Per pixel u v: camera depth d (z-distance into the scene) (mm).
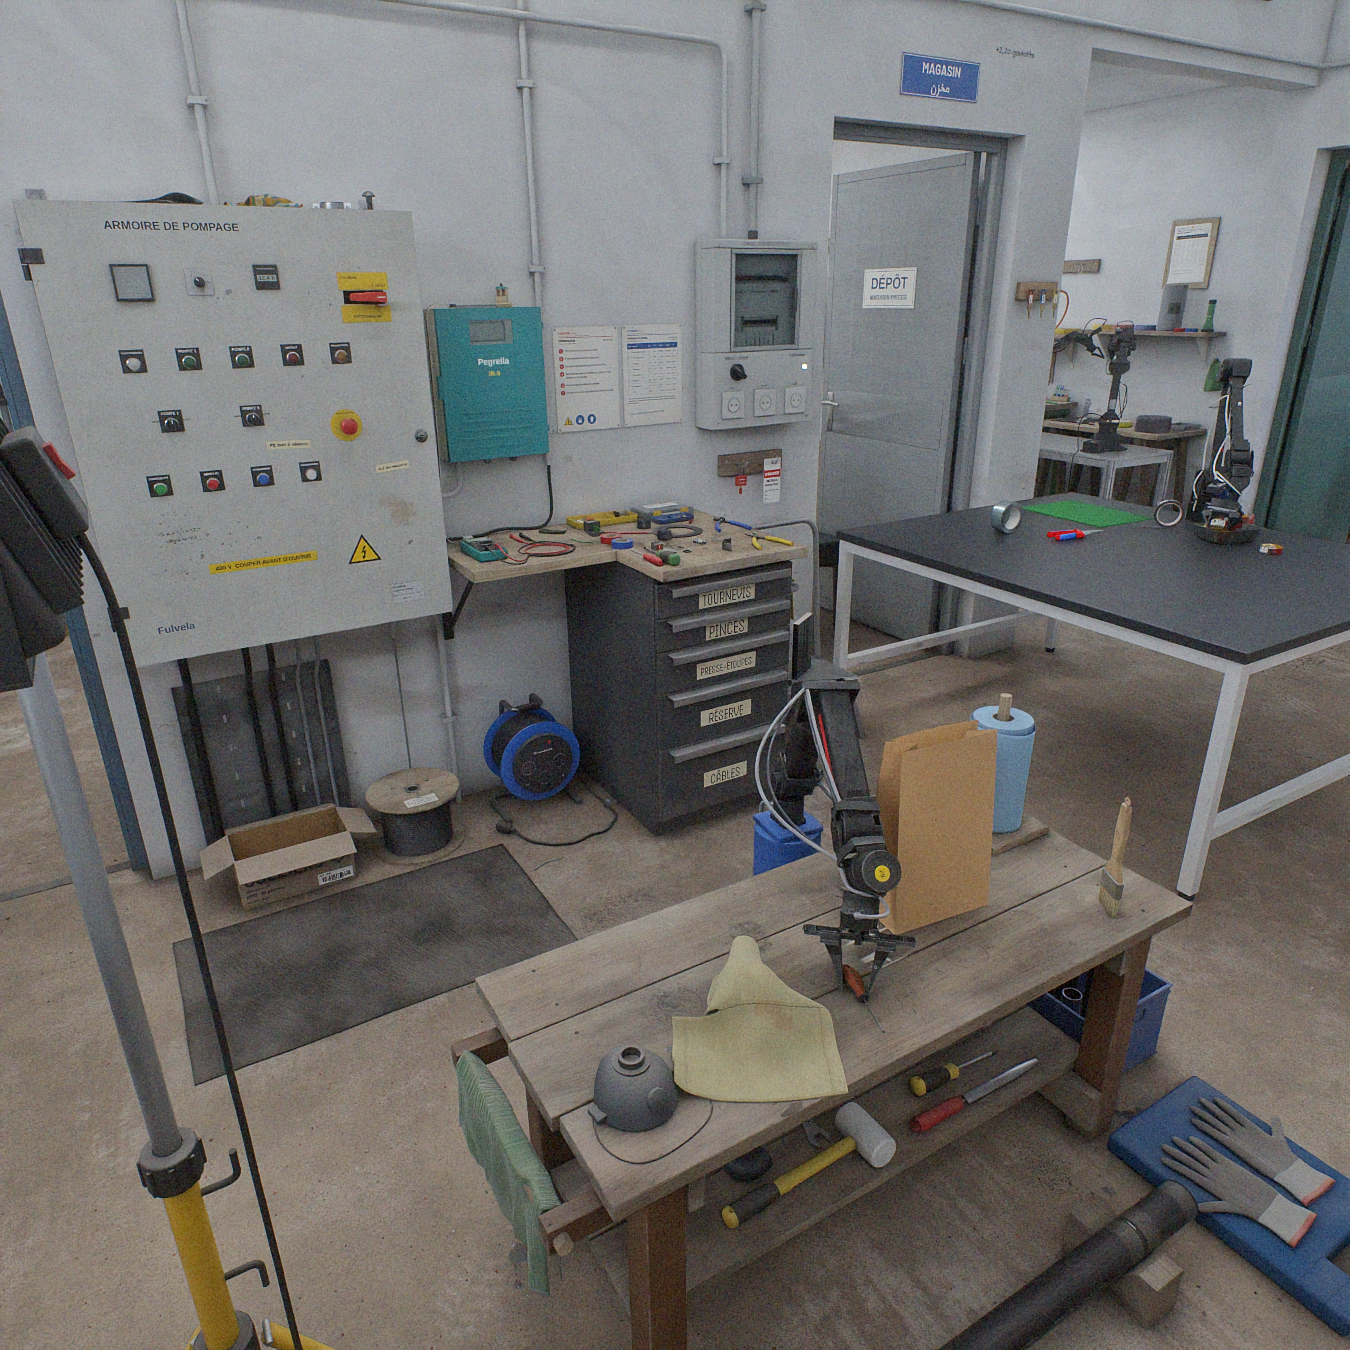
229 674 2603
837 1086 1278
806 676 3399
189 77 2117
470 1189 1733
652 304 2894
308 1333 1496
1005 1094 1733
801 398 3141
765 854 1878
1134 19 3514
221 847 2564
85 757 3404
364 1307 1533
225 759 2667
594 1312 1521
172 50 2113
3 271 2085
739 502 3295
